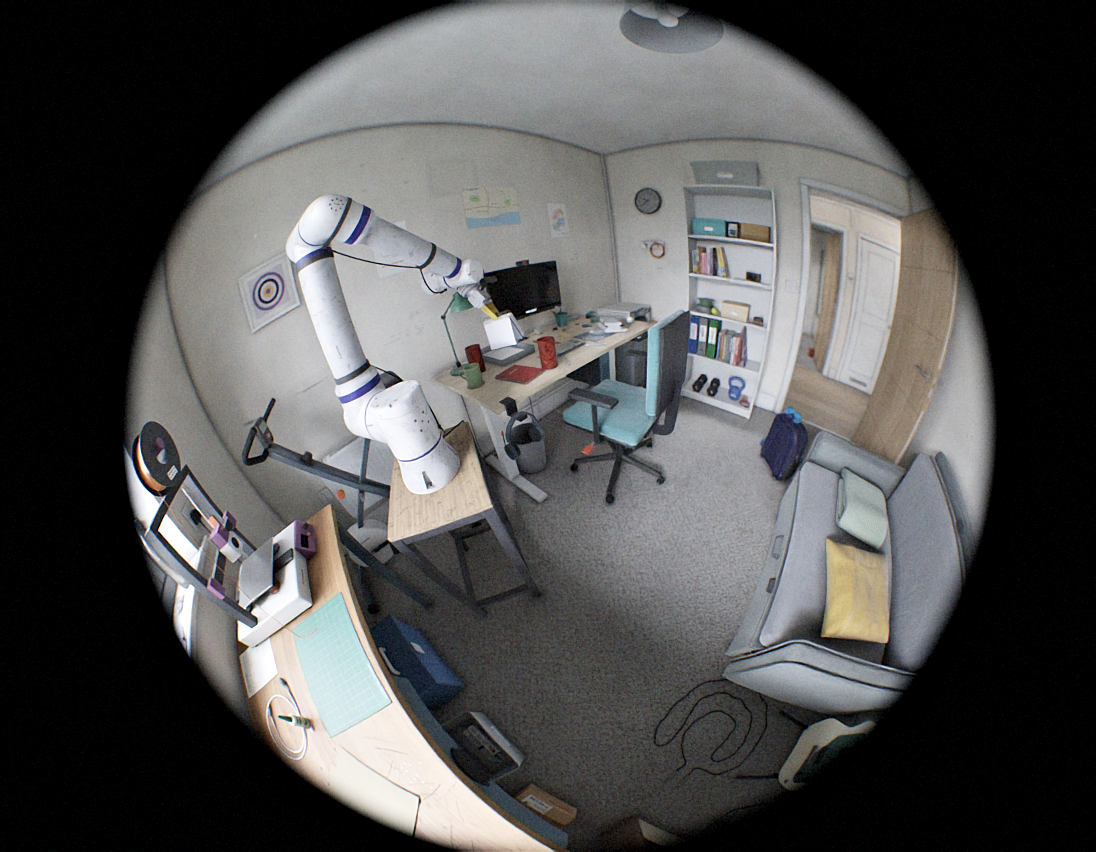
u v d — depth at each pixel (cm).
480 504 64.7
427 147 78.2
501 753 42.9
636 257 215.3
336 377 57.3
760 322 155.6
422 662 60.5
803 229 96.4
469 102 59.3
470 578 106.4
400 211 91.5
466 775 12.7
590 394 115.0
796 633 39.0
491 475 179.0
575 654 82.2
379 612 95.6
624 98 66.1
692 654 71.8
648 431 133.3
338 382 57.5
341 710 15.4
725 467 154.0
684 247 178.3
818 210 130.0
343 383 57.9
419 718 21.6
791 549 65.7
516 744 47.3
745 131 68.3
